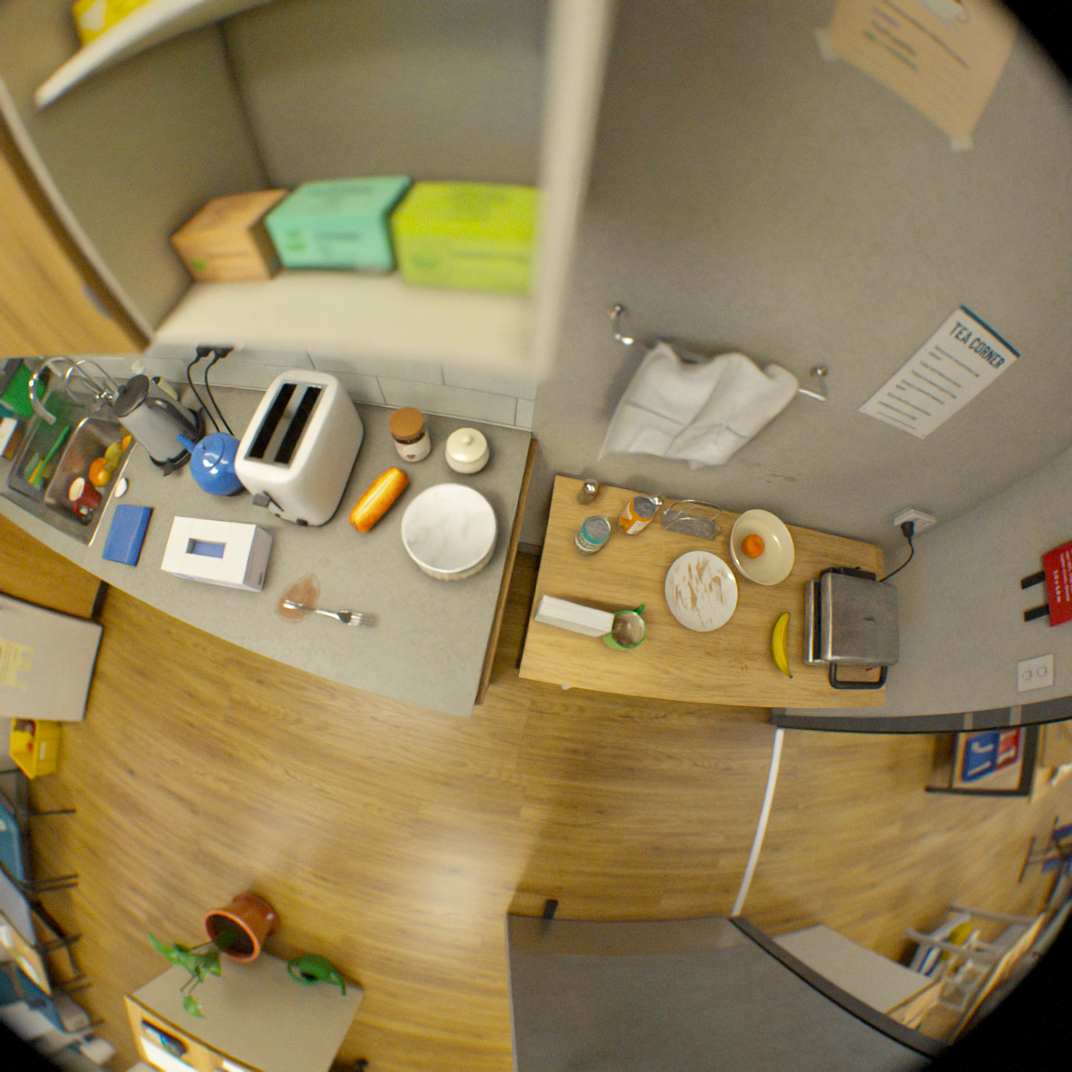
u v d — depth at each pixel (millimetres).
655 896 1136
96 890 905
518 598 1661
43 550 1155
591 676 859
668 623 902
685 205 388
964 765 968
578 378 731
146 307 321
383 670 716
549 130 339
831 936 787
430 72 289
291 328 333
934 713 633
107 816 1135
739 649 871
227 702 1455
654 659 870
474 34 244
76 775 1193
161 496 853
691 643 882
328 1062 434
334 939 1040
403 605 765
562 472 1067
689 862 1192
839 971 517
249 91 295
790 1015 326
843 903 949
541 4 204
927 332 378
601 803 1327
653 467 944
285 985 793
